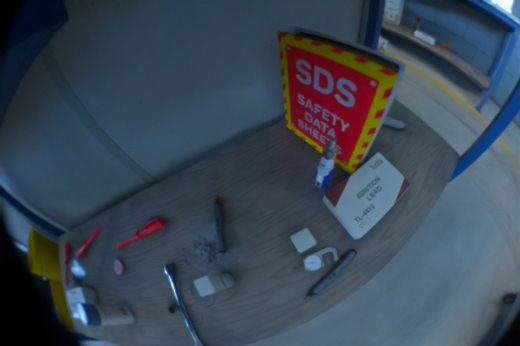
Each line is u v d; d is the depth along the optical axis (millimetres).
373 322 265
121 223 323
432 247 401
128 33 226
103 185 370
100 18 154
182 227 349
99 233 273
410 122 543
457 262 313
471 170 569
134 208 367
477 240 331
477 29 815
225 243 331
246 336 171
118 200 449
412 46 1650
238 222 367
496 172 505
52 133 154
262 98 585
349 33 588
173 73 360
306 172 451
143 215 357
